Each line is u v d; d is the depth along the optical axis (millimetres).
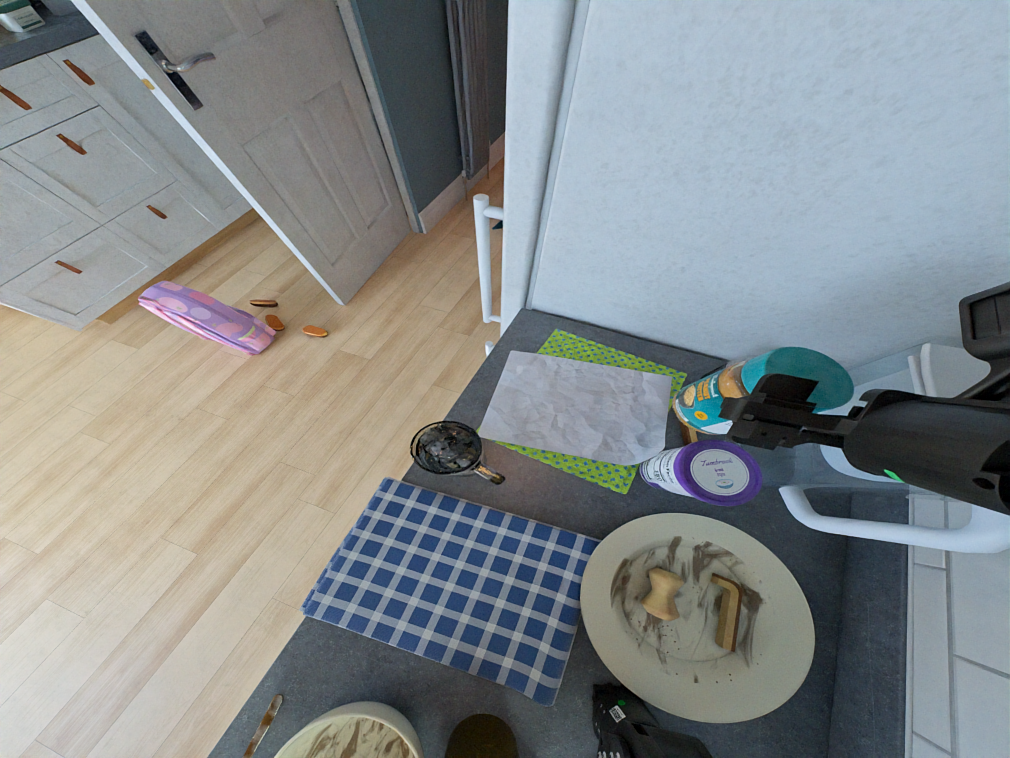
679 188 302
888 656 319
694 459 341
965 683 273
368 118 1332
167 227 1618
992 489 112
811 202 277
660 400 489
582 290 486
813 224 293
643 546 390
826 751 324
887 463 146
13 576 1157
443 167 1805
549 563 392
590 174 317
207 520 1240
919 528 249
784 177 266
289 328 1640
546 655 348
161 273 1728
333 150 1255
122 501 1270
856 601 366
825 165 250
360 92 1248
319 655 357
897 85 201
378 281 1782
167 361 1553
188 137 1522
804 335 424
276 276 1797
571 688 345
